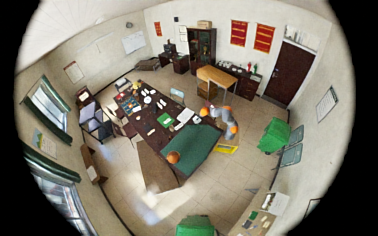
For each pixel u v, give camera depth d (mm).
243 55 2892
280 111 2718
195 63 3958
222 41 3088
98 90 4480
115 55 4522
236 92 3346
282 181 1150
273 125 1706
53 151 995
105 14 1850
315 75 1428
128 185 1802
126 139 2714
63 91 2902
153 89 2974
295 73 1976
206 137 1840
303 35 1370
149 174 1678
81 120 1984
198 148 1712
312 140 957
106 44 3933
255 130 2482
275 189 1172
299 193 579
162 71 5084
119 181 1851
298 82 2008
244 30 2395
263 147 1973
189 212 1375
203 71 2923
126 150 2470
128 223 1112
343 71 482
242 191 1521
